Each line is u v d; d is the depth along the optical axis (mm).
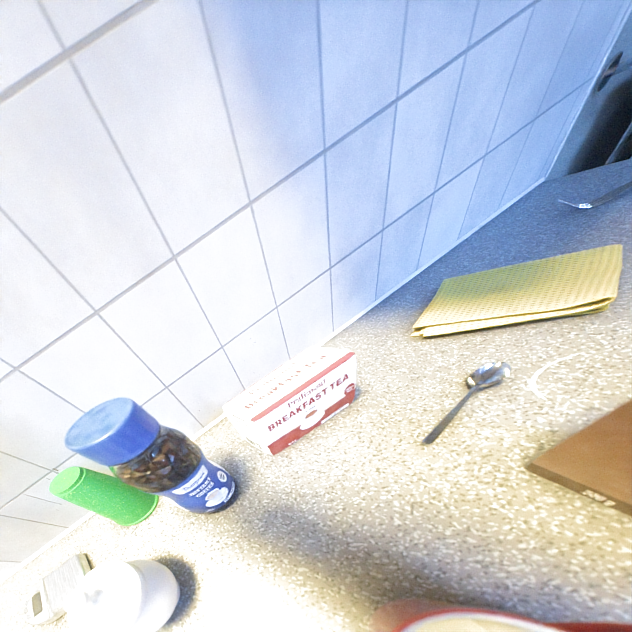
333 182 237
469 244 375
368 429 257
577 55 282
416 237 337
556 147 362
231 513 265
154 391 285
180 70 151
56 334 204
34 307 187
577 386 200
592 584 138
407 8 184
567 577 143
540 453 184
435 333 286
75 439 157
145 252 199
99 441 143
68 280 187
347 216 267
